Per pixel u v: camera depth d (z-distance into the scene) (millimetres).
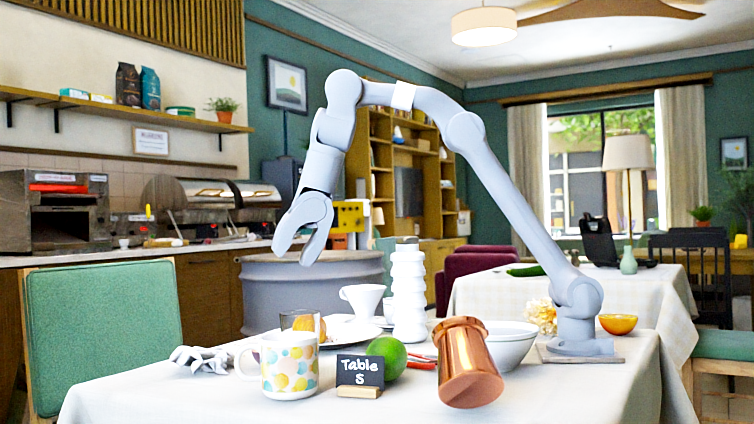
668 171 7541
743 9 6081
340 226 5200
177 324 1807
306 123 5549
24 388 2287
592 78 8114
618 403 851
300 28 5515
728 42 7270
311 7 5551
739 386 3558
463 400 819
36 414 1480
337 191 5353
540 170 8267
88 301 1603
